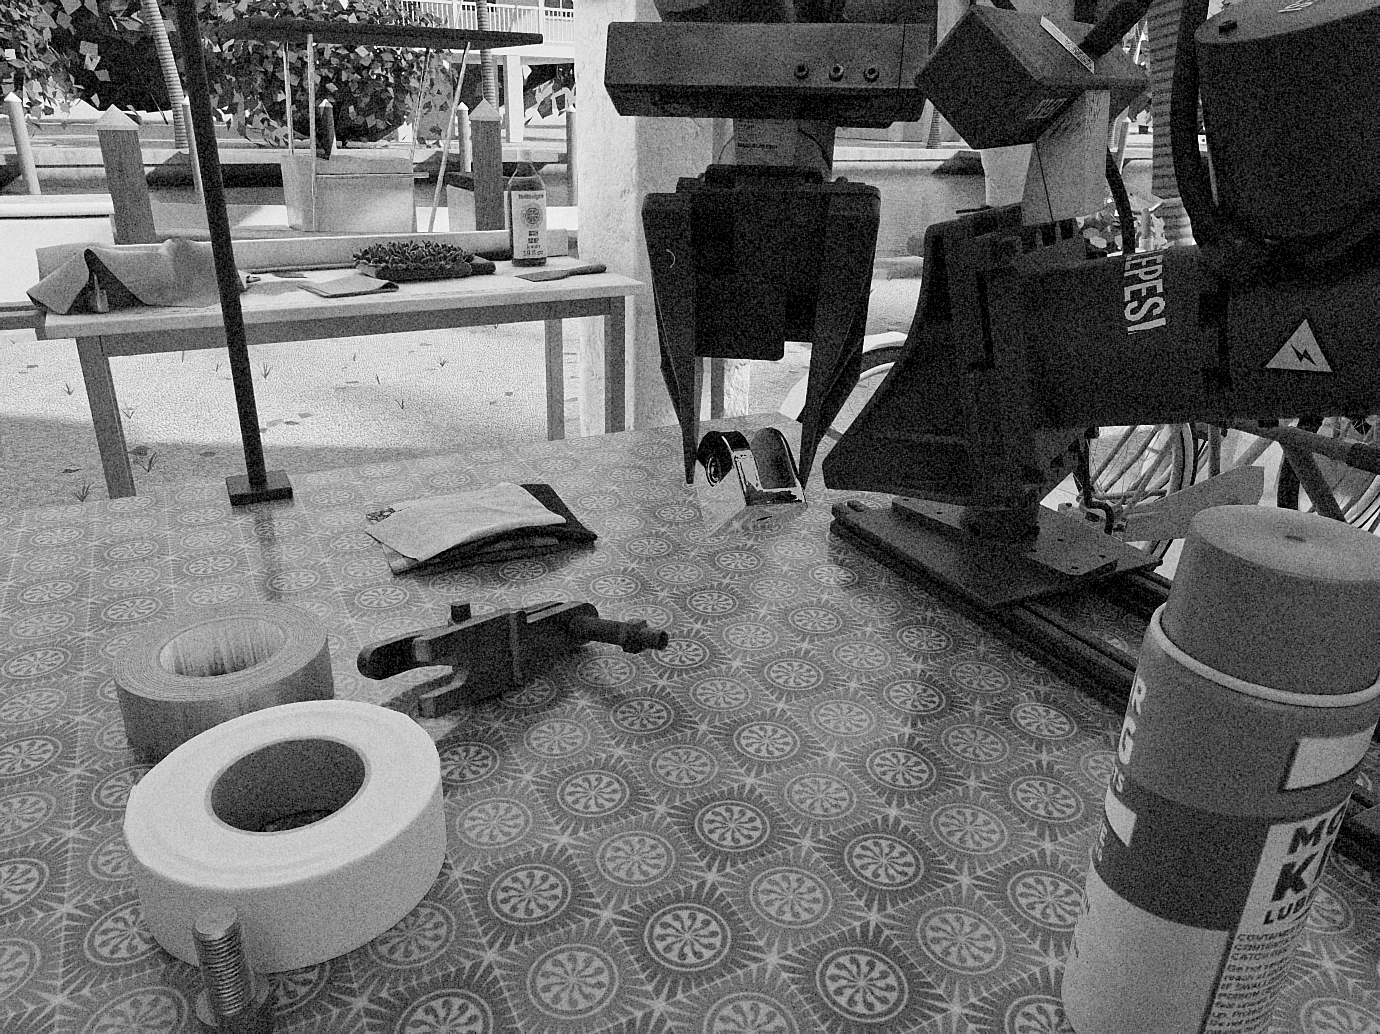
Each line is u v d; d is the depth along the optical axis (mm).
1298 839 366
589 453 1179
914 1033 450
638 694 702
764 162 414
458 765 623
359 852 474
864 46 368
